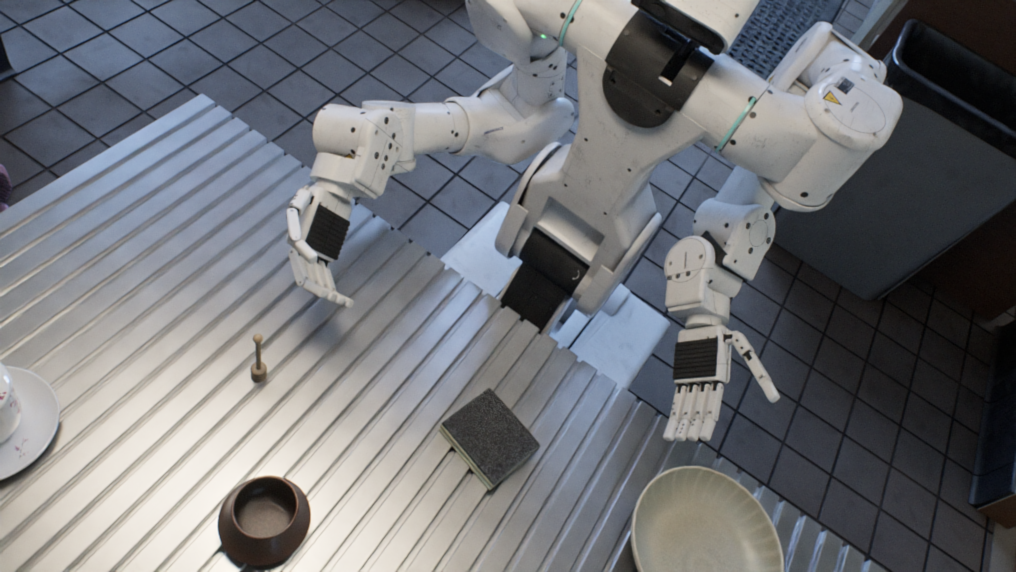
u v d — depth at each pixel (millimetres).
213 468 919
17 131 1987
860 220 2355
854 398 2298
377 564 906
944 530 2110
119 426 912
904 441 2252
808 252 2540
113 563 829
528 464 1035
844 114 864
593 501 1032
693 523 1042
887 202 2267
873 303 2560
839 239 2442
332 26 2573
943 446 2285
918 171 2152
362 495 947
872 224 2342
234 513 882
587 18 905
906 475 2184
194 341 1011
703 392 1048
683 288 1081
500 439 1015
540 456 1047
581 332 1787
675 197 2579
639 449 1112
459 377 1081
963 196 2132
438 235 2191
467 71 2642
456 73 2619
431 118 1094
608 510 1043
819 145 876
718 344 1055
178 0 2432
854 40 3039
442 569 925
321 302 1086
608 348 1664
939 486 2198
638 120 940
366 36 2594
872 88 913
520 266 1320
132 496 872
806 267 2567
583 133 1026
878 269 2440
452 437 1005
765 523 1035
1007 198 2075
